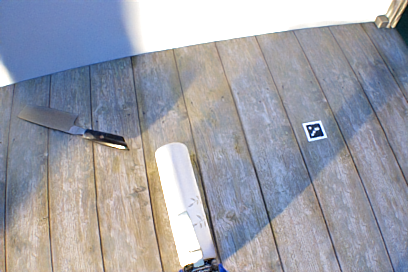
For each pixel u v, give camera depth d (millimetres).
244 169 644
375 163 643
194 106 713
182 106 714
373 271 543
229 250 572
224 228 591
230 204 612
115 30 701
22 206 612
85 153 665
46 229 591
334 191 618
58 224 596
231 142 672
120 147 651
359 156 651
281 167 644
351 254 560
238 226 592
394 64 767
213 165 649
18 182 636
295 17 780
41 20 621
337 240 574
